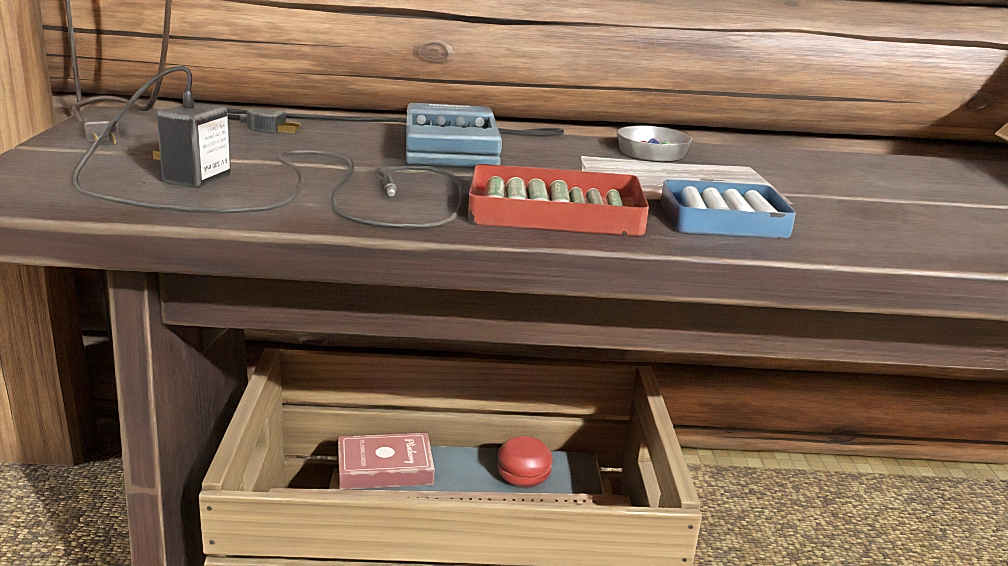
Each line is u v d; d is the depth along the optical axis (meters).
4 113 0.899
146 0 0.919
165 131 0.658
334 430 0.977
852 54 0.940
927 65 0.944
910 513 1.080
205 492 0.721
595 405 0.971
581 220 0.630
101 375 1.098
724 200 0.687
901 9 0.953
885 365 1.094
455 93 0.962
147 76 0.958
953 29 0.944
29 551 0.926
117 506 0.999
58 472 1.048
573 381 0.959
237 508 0.723
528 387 0.961
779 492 1.102
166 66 0.947
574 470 0.942
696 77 0.948
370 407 1.113
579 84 0.953
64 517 0.977
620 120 1.002
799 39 0.938
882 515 1.073
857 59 0.942
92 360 1.097
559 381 0.959
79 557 0.923
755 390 1.127
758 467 1.148
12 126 0.904
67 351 1.015
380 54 0.937
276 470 0.949
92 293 1.045
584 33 0.933
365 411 0.971
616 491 1.016
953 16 0.950
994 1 0.951
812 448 1.153
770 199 0.698
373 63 0.942
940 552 1.017
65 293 1.003
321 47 0.935
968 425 1.133
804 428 1.132
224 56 0.938
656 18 0.934
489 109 0.835
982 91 0.951
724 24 0.935
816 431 1.134
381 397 0.962
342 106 0.998
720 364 1.111
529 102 0.970
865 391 1.130
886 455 1.164
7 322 0.988
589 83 0.952
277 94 0.974
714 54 0.939
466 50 0.935
